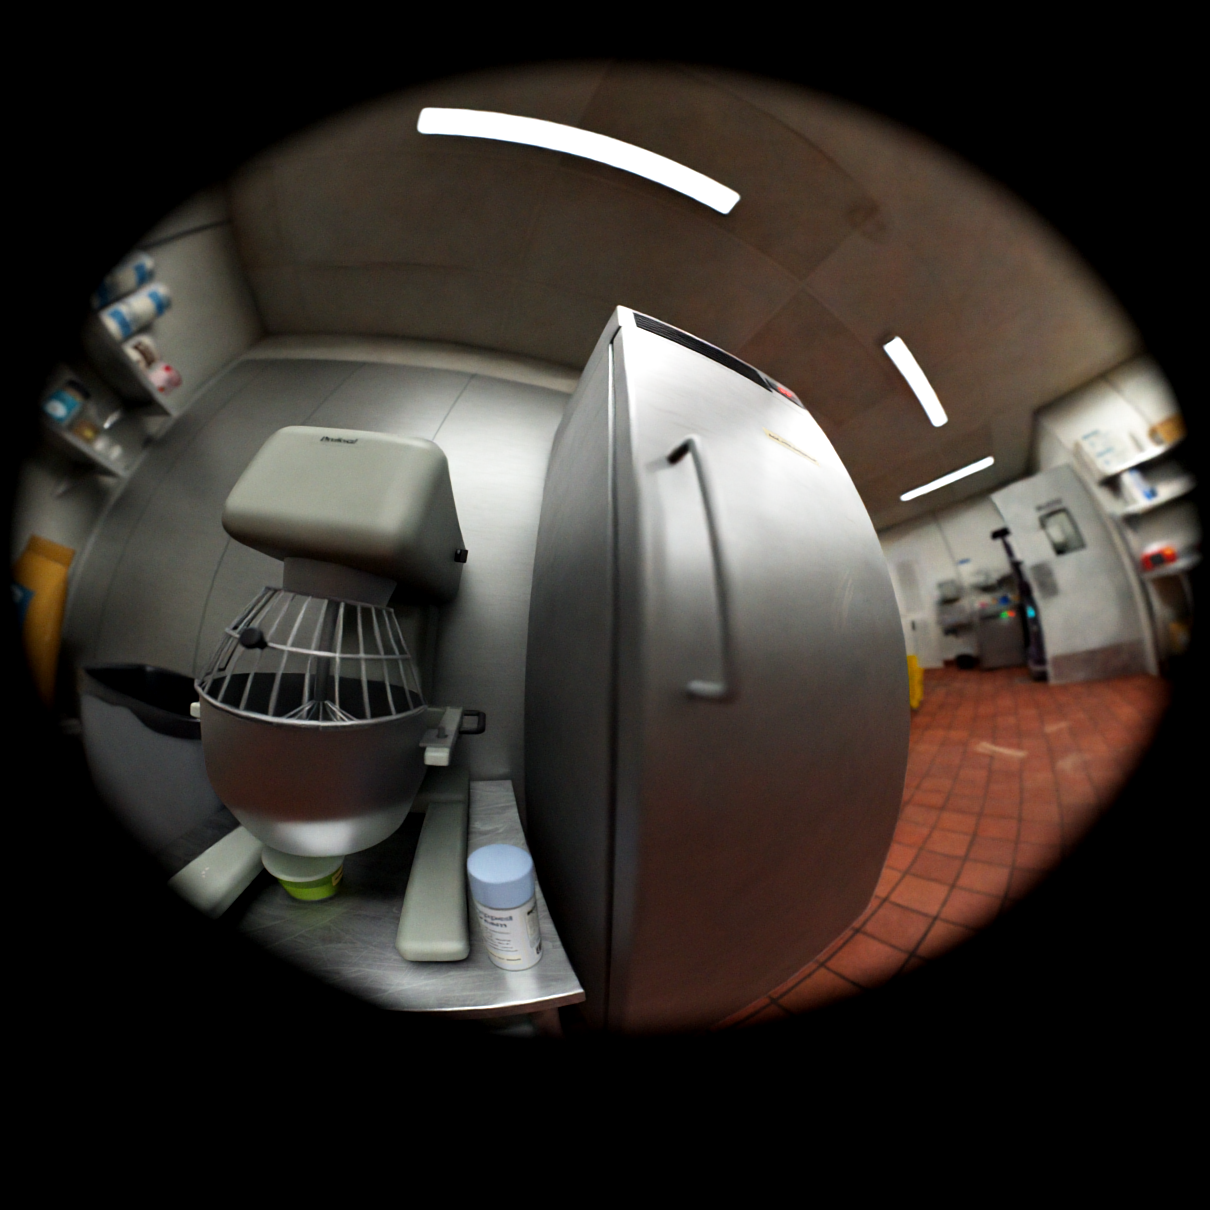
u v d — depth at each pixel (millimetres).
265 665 410
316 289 560
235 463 512
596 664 249
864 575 385
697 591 222
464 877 156
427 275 698
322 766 129
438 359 1037
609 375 415
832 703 238
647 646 187
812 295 751
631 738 170
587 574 321
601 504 319
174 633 277
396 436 275
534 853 368
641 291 893
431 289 778
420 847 192
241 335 506
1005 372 617
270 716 118
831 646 271
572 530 429
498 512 864
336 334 856
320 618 208
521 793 538
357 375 830
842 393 1332
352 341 882
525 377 1189
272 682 239
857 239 389
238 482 171
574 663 310
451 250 601
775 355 1171
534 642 601
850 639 296
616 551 275
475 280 780
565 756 283
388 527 238
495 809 388
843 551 375
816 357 1118
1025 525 1010
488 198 389
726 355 596
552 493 722
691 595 218
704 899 93
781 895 102
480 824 325
